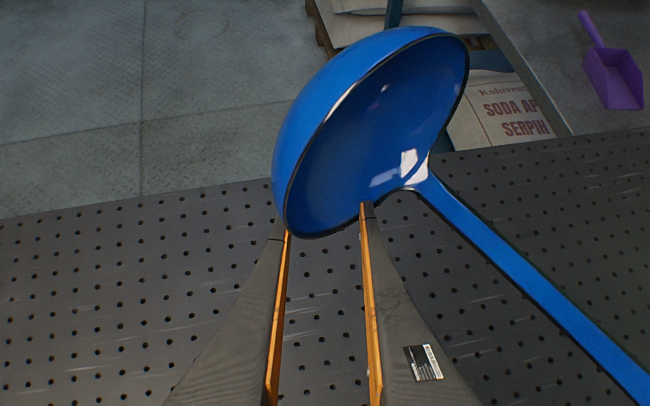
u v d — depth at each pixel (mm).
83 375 479
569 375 500
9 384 466
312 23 2232
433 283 557
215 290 548
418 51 188
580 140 693
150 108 1895
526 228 603
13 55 2068
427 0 1866
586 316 232
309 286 549
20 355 485
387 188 224
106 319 515
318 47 2134
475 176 645
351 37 1923
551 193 641
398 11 1652
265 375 130
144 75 2001
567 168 661
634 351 515
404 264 569
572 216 616
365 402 480
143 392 474
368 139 219
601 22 997
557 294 229
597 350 235
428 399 122
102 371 483
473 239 225
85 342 499
